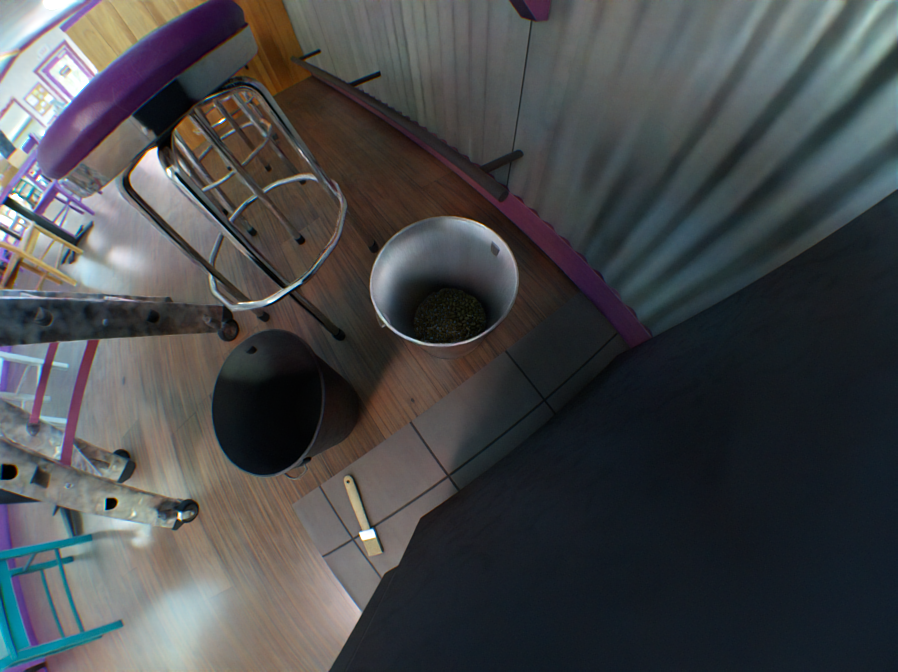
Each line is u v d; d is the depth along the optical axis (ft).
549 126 1.477
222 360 2.351
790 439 0.210
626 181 1.320
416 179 2.869
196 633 1.476
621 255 1.729
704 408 0.454
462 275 2.170
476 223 1.623
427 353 2.261
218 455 2.070
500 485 1.108
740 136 0.631
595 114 1.179
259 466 1.358
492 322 1.997
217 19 0.434
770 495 0.186
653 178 1.136
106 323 1.132
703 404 0.468
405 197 2.788
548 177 1.852
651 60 0.725
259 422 1.717
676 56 0.615
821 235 0.534
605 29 0.746
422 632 0.415
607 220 1.655
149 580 1.621
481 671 0.252
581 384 2.085
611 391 1.138
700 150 0.841
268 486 1.985
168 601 1.565
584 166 1.485
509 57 1.268
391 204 2.768
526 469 1.067
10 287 1.861
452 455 1.987
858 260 0.222
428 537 1.043
